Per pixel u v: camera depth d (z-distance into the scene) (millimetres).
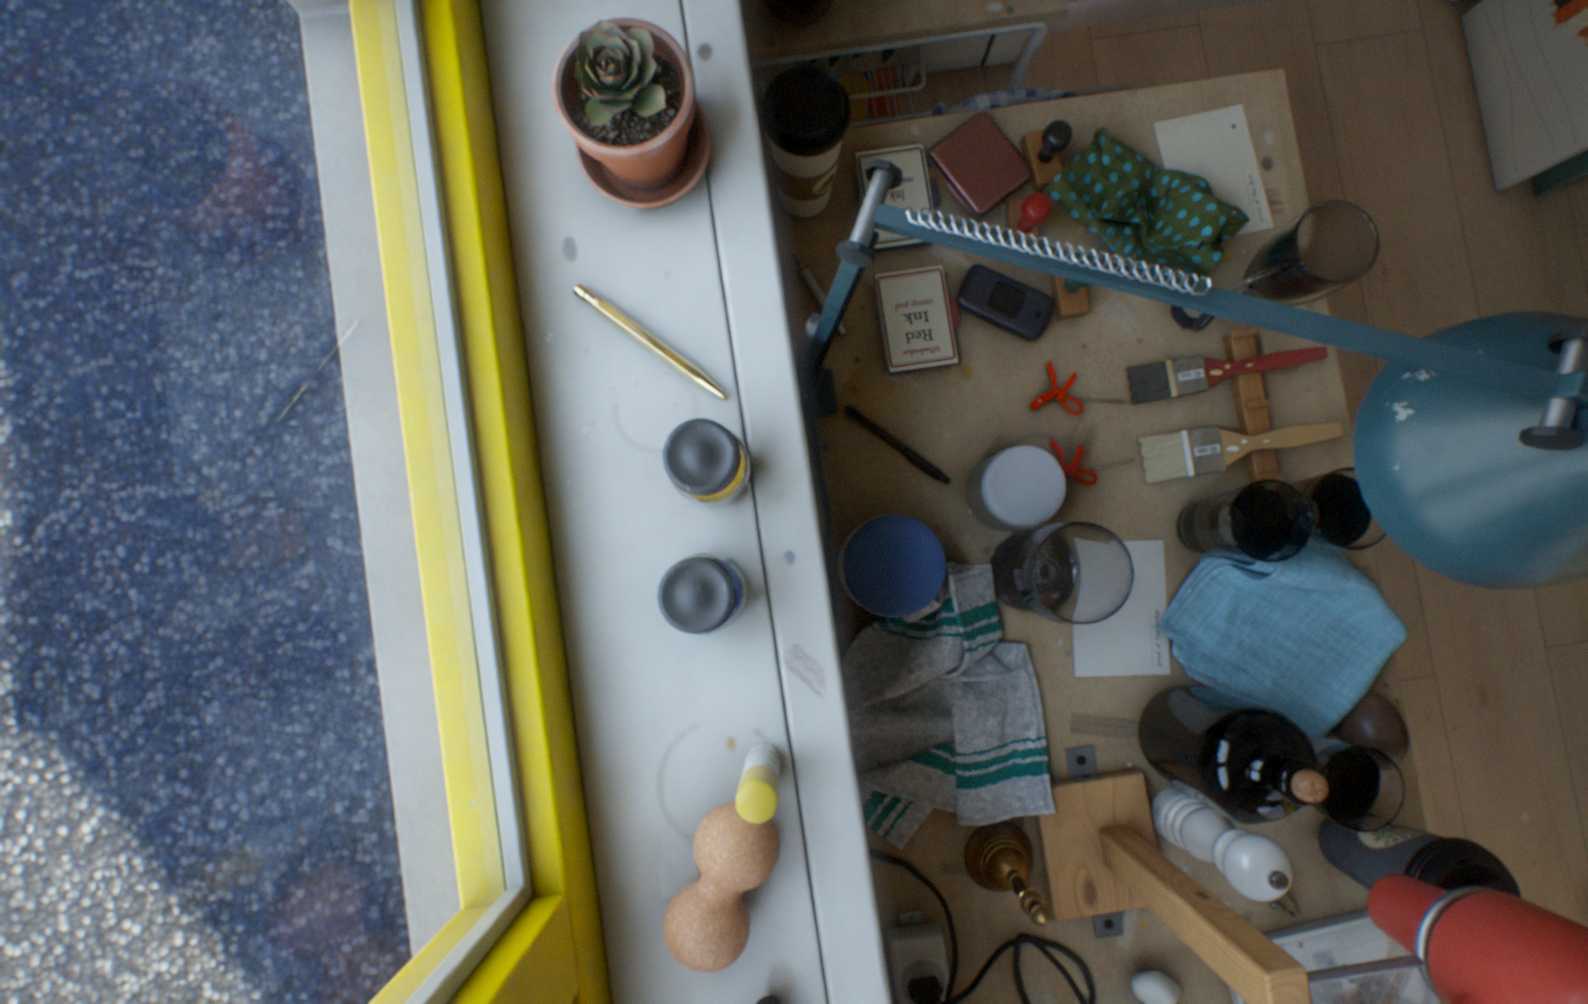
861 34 887
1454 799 1580
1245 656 822
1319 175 1649
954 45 1571
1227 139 863
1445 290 1638
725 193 559
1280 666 818
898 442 833
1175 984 789
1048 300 832
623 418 550
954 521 837
